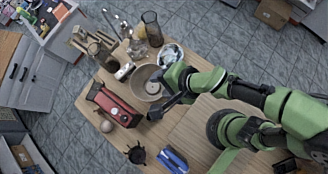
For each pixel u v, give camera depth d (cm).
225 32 175.0
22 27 225.1
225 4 186.1
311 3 115.0
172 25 184.3
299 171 50.3
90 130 160.5
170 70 32.3
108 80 74.7
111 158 150.2
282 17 146.8
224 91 23.4
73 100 172.2
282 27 169.6
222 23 178.6
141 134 66.3
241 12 180.7
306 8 137.2
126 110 56.7
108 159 150.2
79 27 127.1
